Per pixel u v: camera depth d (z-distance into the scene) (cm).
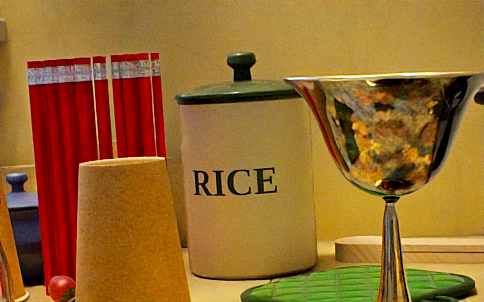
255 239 96.6
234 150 95.4
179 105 98.8
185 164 99.0
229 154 95.5
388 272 70.3
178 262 81.0
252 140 95.2
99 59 91.7
